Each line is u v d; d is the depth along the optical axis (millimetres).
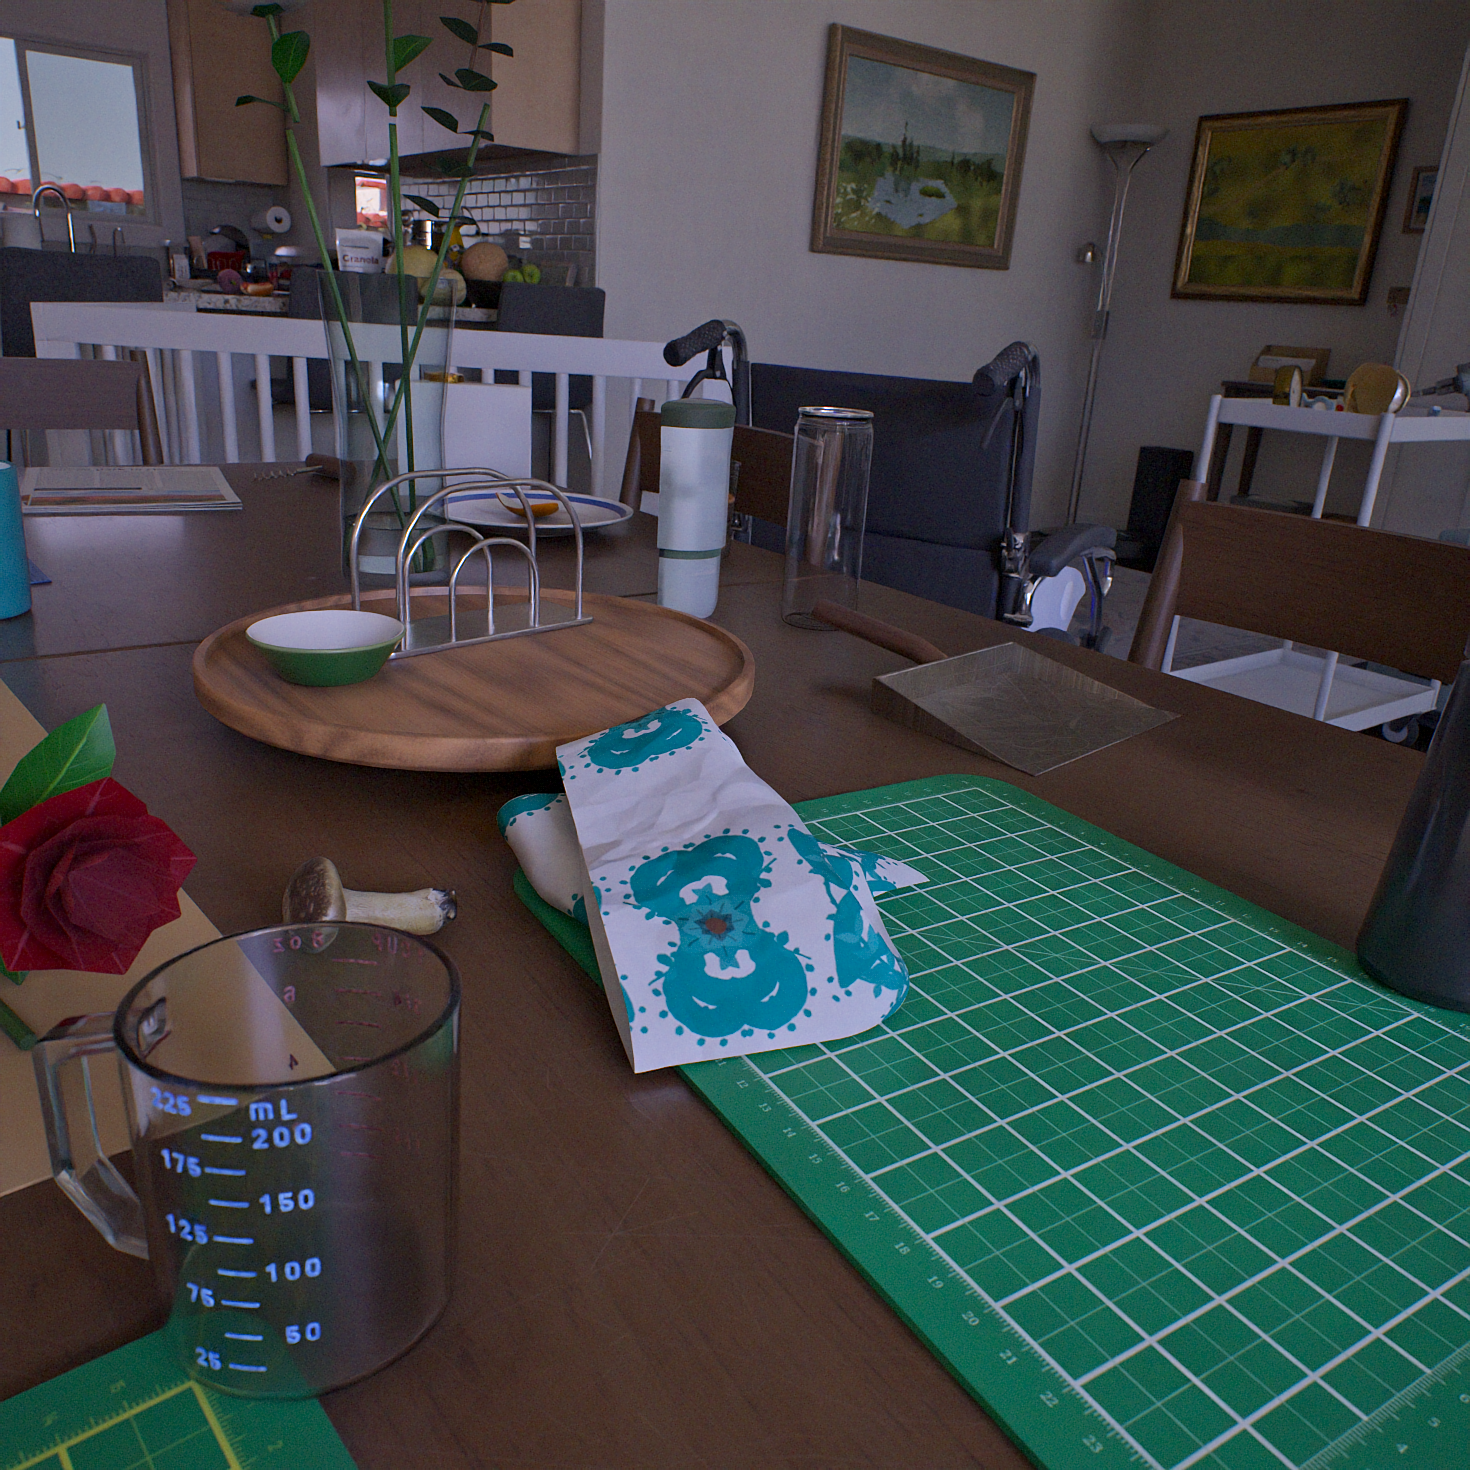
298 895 414
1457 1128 366
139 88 6258
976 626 940
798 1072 372
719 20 4179
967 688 777
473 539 1143
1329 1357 280
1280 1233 318
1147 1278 300
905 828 554
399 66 802
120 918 340
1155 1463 251
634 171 4157
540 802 486
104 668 711
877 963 397
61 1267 286
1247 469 5303
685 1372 269
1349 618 962
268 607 864
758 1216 316
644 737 484
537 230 4463
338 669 595
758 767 624
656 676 659
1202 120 5246
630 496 1565
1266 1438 259
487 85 909
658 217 4264
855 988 392
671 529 873
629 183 4159
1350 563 955
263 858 493
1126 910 490
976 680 795
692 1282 294
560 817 478
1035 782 628
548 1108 353
